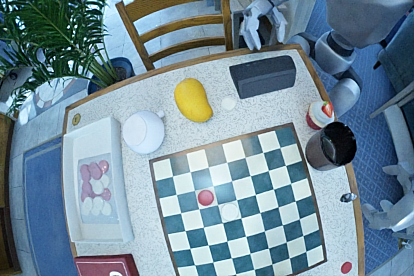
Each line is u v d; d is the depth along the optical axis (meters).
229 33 0.641
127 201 0.392
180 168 0.394
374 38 0.271
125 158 0.417
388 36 1.076
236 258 0.340
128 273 0.316
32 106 1.514
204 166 0.391
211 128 0.416
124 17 0.477
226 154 0.393
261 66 0.380
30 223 1.152
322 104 0.348
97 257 0.337
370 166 1.045
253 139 0.396
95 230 0.376
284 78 0.396
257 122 0.410
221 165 0.389
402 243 0.820
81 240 0.345
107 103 0.461
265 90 0.415
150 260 0.355
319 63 0.508
